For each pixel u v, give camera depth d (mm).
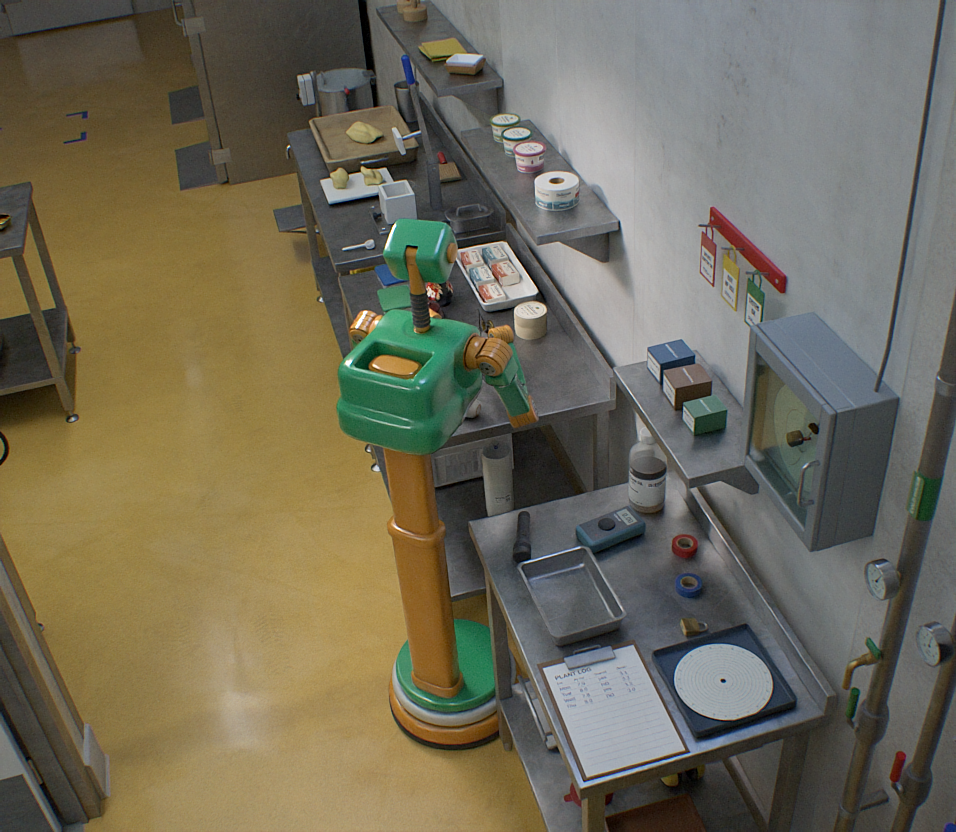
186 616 3874
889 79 1688
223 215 6435
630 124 2809
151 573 4062
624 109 2825
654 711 2302
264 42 6328
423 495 2842
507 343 2892
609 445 3614
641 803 2851
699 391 2508
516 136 3405
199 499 4384
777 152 2096
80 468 4601
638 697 2335
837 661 2308
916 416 1827
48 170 7223
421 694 3298
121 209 6624
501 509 3685
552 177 3148
